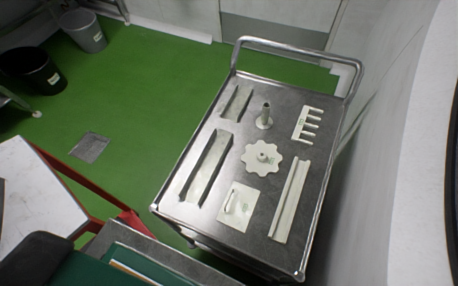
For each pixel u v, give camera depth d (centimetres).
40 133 191.9
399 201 45.5
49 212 65.3
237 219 72.1
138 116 194.4
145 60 224.7
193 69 215.8
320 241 92.6
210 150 84.0
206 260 141.2
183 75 213.0
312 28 184.2
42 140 188.6
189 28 232.4
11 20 227.9
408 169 48.0
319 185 75.8
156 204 76.0
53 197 67.2
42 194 67.9
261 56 218.1
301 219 71.3
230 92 96.2
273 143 83.9
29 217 65.1
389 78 80.9
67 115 199.0
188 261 60.5
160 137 183.6
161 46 232.6
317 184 76.0
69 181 170.8
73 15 225.9
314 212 72.0
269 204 73.9
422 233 41.8
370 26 168.5
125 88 209.6
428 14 72.1
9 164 73.0
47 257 34.7
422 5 84.5
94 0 256.5
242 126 88.1
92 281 36.6
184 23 230.0
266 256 67.2
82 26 233.7
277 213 70.3
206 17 214.5
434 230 41.6
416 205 44.2
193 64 218.7
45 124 195.8
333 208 90.3
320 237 94.8
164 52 228.4
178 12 222.7
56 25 252.2
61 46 239.4
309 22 181.5
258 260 65.1
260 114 90.2
